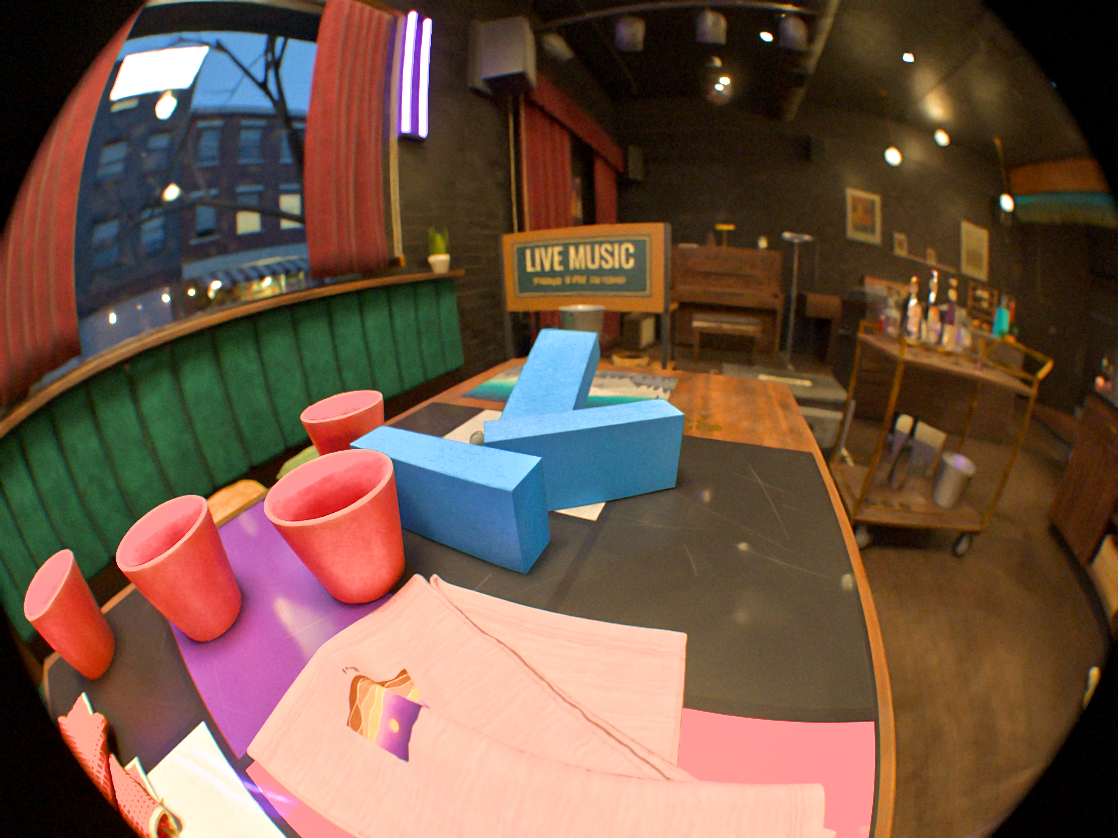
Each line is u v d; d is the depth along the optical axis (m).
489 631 0.218
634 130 3.870
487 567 0.281
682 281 4.221
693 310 4.326
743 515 0.322
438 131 1.447
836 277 3.606
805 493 0.341
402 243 1.462
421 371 1.604
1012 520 0.859
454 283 1.722
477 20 1.275
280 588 0.235
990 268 2.247
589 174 3.375
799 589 0.227
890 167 2.586
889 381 2.009
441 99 1.378
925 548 0.980
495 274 2.196
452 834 0.085
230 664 0.151
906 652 0.627
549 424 0.331
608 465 0.342
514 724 0.148
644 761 0.123
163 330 0.584
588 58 2.627
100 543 0.340
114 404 0.415
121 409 0.439
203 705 0.108
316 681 0.160
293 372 1.002
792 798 0.082
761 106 3.042
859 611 0.192
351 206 1.063
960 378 1.678
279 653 0.176
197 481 0.692
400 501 0.306
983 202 1.902
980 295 2.486
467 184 1.768
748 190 3.661
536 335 2.315
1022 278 1.887
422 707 0.143
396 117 1.097
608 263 1.601
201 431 0.704
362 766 0.115
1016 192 1.307
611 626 0.220
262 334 0.869
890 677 0.581
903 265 3.065
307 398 1.076
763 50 1.936
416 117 1.275
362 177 1.065
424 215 1.542
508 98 1.804
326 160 0.893
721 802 0.089
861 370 2.105
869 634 0.171
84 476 0.311
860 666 0.151
